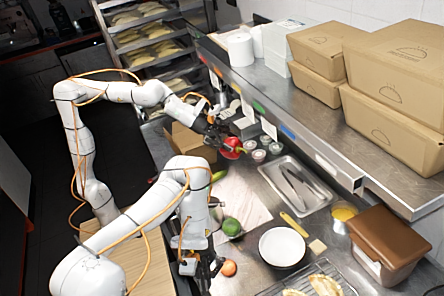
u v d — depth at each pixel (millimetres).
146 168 2964
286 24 865
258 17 1264
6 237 2086
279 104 782
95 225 1551
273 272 1014
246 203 1253
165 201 656
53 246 2418
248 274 1023
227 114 1692
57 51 3540
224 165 1455
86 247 553
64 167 3195
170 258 2163
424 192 508
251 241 1117
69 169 3155
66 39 3556
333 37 699
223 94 1803
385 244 856
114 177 2940
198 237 747
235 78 931
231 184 1348
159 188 670
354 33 702
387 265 819
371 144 616
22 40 3452
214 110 1032
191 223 762
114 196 2739
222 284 1012
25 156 3478
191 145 1613
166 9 1704
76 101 1119
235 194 1300
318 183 1256
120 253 1397
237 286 998
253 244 1106
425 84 448
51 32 3690
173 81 2043
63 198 2830
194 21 1429
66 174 3099
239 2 1401
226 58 1055
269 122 860
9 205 2300
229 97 1933
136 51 1940
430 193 505
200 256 812
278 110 762
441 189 507
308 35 732
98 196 1286
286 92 821
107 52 3754
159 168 1516
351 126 659
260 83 882
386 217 920
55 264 2284
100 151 3310
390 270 817
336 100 702
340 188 1180
